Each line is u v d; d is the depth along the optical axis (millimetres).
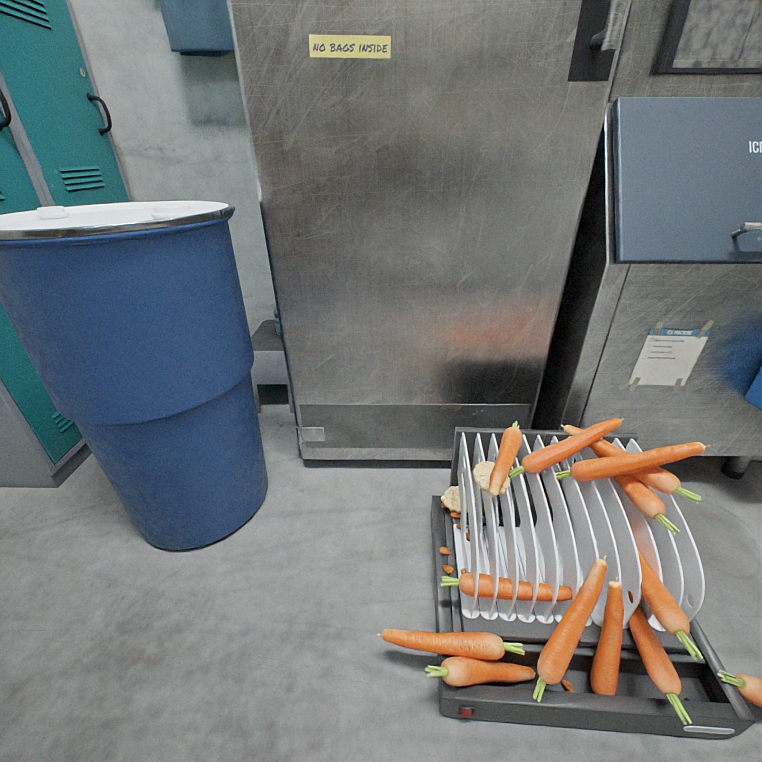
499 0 548
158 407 635
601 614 617
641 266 686
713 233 658
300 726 587
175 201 802
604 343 769
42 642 692
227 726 588
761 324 738
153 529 804
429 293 785
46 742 571
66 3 1017
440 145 646
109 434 658
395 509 943
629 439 758
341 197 693
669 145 662
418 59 586
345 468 1068
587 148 643
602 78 591
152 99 1168
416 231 721
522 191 681
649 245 661
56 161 996
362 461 1091
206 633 704
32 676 646
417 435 982
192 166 1264
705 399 833
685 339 757
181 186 1297
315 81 604
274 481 1029
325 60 589
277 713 601
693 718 529
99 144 1146
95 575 804
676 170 661
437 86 604
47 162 970
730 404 838
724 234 657
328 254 748
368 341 846
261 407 1329
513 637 603
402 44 577
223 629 710
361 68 594
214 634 702
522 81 597
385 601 751
